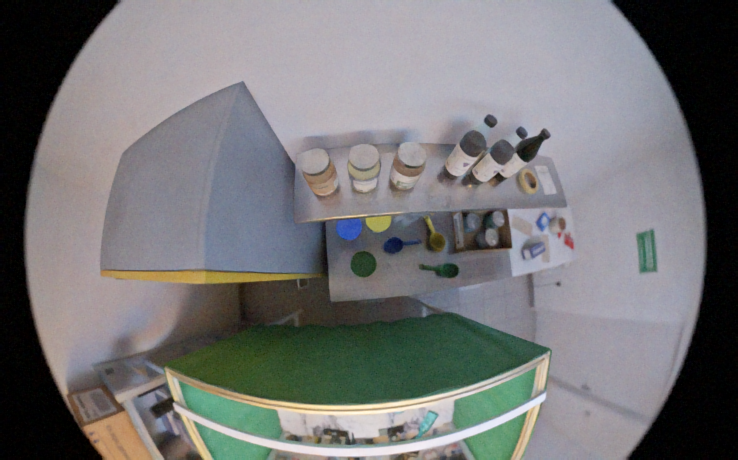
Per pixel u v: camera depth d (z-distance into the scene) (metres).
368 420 1.007
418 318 1.101
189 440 0.415
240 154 0.352
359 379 0.477
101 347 0.271
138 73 0.132
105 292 0.411
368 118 0.530
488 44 0.245
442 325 0.881
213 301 1.458
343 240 1.159
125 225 0.256
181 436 0.413
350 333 0.965
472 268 1.125
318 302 1.963
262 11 0.165
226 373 0.443
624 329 0.558
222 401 0.586
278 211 0.564
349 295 1.105
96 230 0.383
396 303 1.959
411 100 0.459
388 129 0.587
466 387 0.364
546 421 1.044
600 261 0.924
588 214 1.051
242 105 0.332
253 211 0.414
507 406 0.501
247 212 0.387
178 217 0.255
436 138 0.638
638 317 0.408
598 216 0.933
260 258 0.433
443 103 0.464
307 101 0.434
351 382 0.456
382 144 0.659
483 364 0.437
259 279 0.420
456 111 0.492
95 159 0.224
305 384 0.442
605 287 0.841
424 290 1.107
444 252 1.144
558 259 1.163
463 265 1.129
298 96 0.411
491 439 0.512
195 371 0.397
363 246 1.153
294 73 0.337
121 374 0.336
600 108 0.262
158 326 0.779
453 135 0.615
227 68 0.265
